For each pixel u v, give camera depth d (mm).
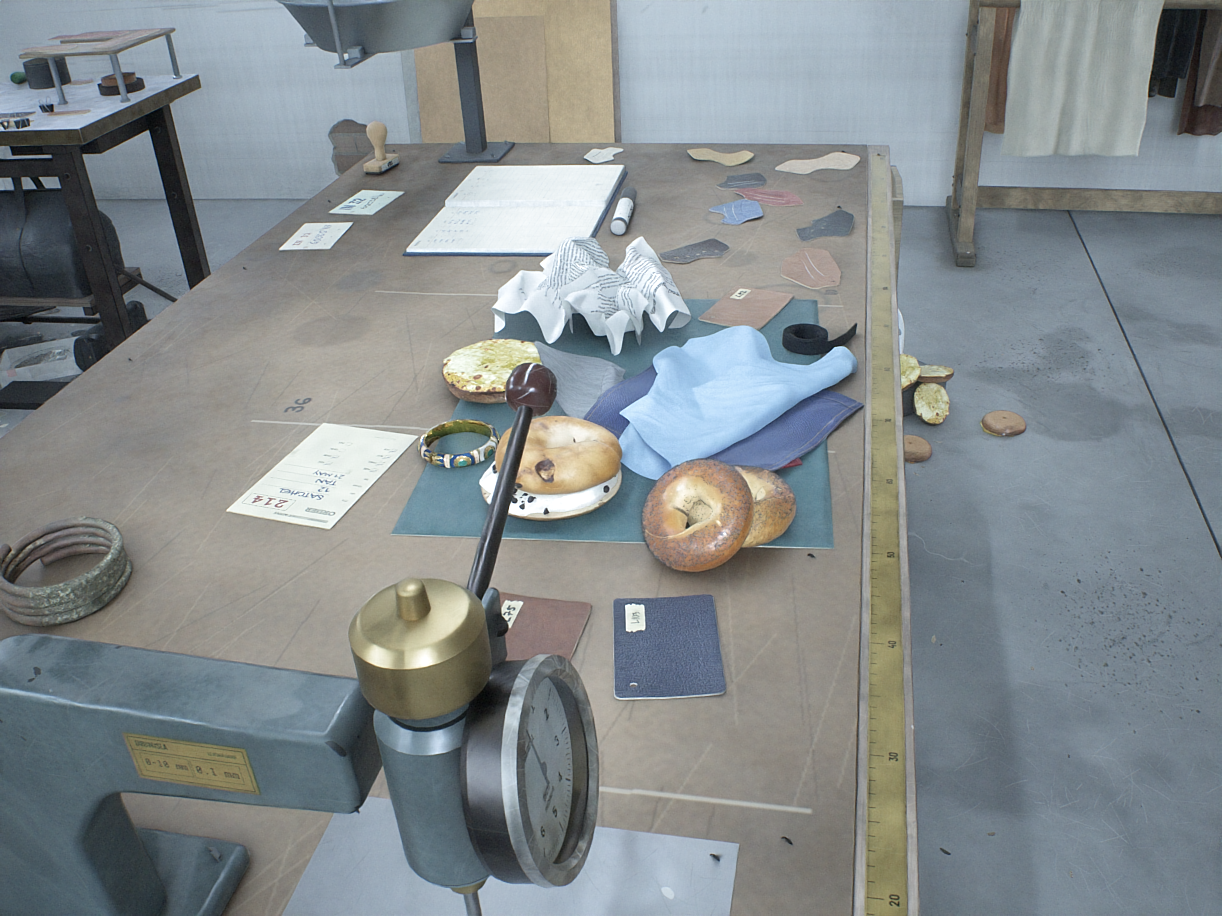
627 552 825
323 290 1306
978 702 1854
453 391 1029
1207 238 3602
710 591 780
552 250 1358
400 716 385
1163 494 2347
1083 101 3226
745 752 648
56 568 846
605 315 1133
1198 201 3489
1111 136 3261
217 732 419
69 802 466
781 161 1649
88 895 504
